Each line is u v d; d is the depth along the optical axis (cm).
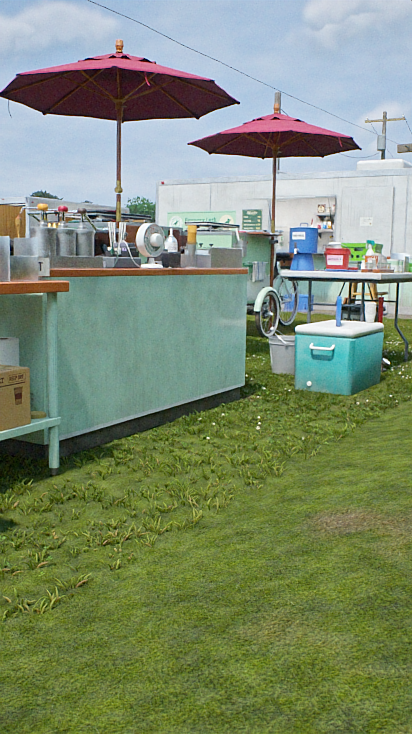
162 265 361.8
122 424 325.8
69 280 283.9
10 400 244.1
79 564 189.4
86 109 619.7
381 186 1169.8
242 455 299.9
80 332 292.4
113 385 314.5
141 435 331.2
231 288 399.4
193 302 366.0
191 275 362.1
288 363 514.0
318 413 386.3
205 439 325.9
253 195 1288.9
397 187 1156.7
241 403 394.0
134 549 200.1
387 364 529.1
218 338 391.6
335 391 443.5
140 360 330.4
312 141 803.6
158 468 279.0
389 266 522.2
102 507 232.1
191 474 271.9
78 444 300.3
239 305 409.3
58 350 281.9
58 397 284.3
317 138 790.4
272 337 531.6
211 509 233.8
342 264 527.3
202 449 308.4
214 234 718.1
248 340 722.7
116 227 566.1
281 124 705.2
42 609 162.5
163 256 360.9
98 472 268.0
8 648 147.1
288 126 692.5
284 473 275.2
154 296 335.6
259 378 497.0
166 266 360.7
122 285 313.8
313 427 352.4
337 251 525.0
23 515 224.8
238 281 405.8
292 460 293.5
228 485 259.3
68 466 279.3
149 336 335.0
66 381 287.6
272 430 345.5
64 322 283.5
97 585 177.3
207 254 382.0
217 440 324.4
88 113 626.3
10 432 244.4
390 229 1166.3
